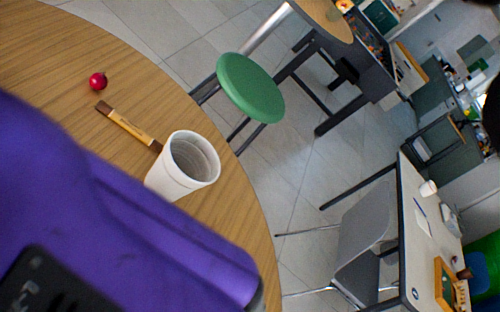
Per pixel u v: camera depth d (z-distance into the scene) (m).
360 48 2.776
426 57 8.416
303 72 4.001
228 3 3.676
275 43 3.920
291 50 4.136
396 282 2.782
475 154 4.635
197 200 0.474
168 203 0.154
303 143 3.084
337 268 1.570
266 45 3.717
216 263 0.155
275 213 2.315
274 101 1.432
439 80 7.145
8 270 0.087
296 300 2.010
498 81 0.058
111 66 0.499
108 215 0.125
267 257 0.503
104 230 0.118
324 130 3.298
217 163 0.422
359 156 3.784
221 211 0.493
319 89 4.047
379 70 2.819
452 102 6.079
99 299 0.106
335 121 3.220
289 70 3.102
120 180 0.136
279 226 2.271
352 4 1.495
